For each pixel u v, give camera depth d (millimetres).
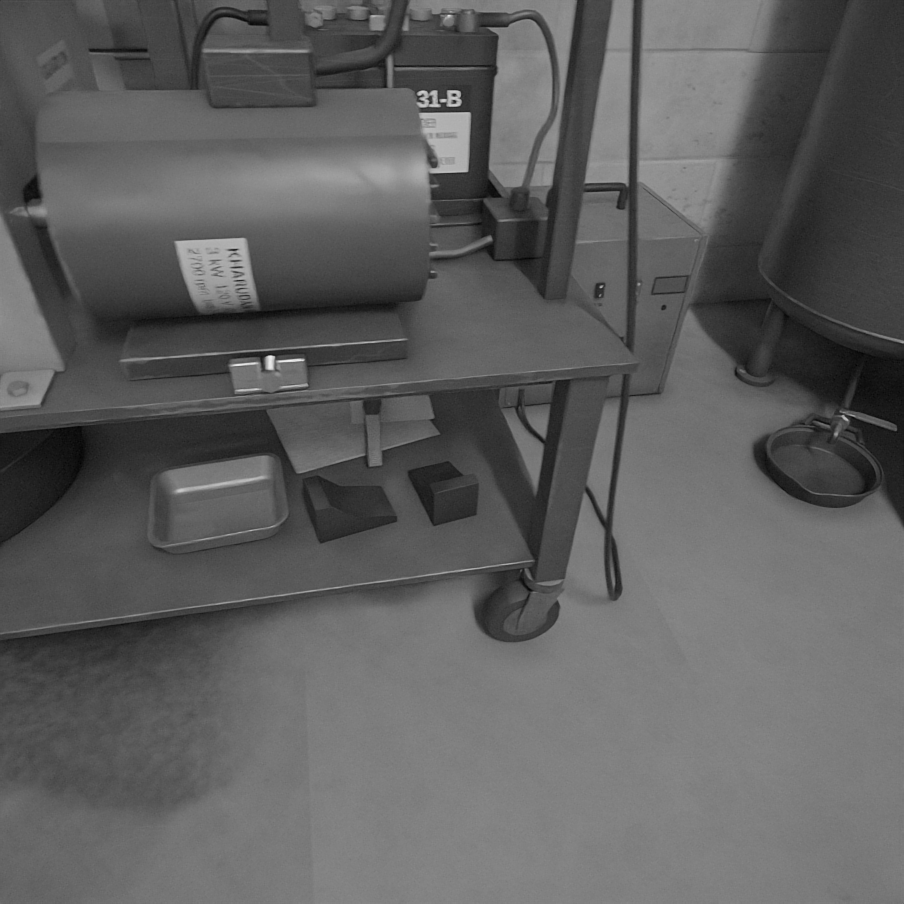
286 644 884
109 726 790
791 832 723
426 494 834
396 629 907
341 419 993
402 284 570
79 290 512
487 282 726
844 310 1128
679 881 683
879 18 965
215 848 693
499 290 712
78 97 497
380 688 839
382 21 703
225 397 547
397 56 751
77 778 743
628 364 608
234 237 505
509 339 633
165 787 738
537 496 761
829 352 1518
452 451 951
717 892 677
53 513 833
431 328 645
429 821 720
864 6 995
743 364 1443
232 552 793
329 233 518
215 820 714
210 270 518
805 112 1424
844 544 1056
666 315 1234
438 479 863
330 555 794
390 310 624
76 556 781
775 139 1450
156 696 821
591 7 534
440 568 784
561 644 897
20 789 732
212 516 836
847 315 1128
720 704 837
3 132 499
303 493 875
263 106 506
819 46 1340
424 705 823
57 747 769
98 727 788
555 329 651
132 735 782
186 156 485
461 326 650
